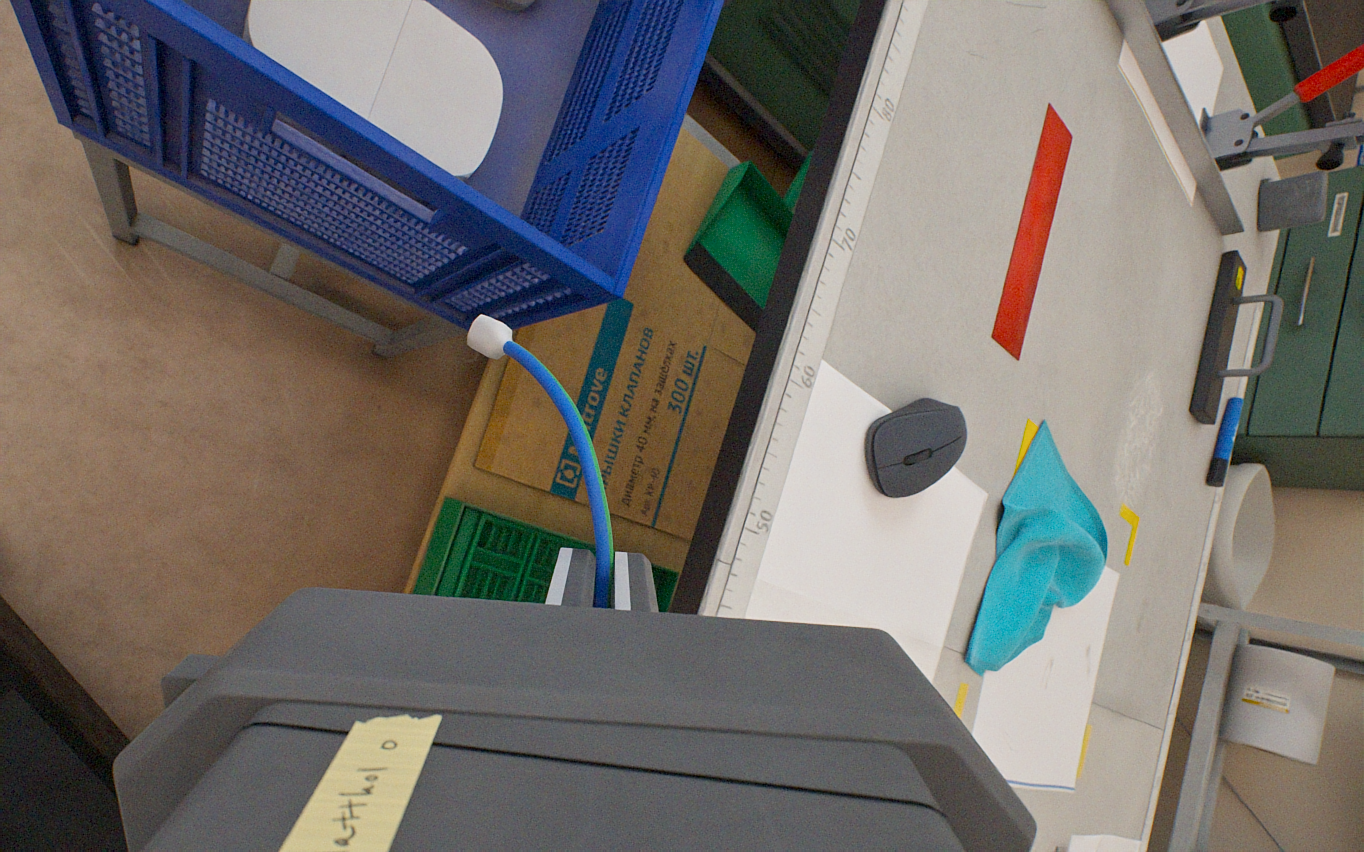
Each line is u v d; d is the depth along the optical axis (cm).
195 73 41.6
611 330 106.5
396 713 7.7
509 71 74.5
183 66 39.5
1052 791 69.4
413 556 115.2
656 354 111.9
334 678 7.9
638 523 113.6
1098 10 61.2
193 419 95.6
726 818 6.6
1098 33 61.6
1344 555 189.9
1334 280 176.4
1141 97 67.8
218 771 6.7
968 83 50.5
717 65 131.3
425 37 62.4
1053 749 68.5
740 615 41.2
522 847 6.1
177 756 8.0
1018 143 55.2
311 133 61.9
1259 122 74.8
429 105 63.1
